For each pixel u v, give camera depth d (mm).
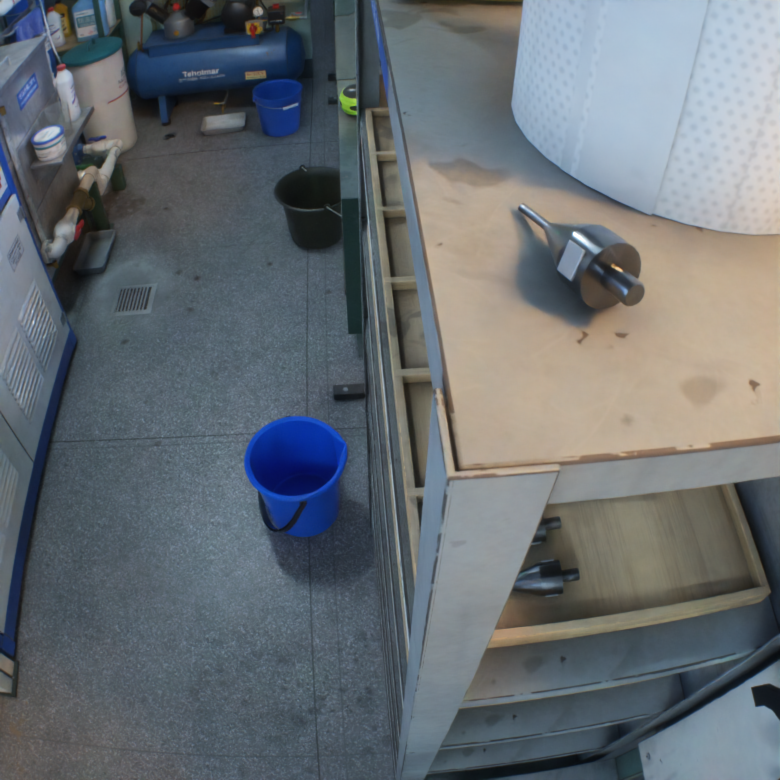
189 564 1876
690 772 591
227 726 1575
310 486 2049
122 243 2806
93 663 1656
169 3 3172
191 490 2036
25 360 1923
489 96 357
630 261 235
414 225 288
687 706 625
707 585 505
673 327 244
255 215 2919
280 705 1623
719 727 545
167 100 3419
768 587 488
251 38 3178
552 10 266
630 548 529
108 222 2846
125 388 2288
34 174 2200
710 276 264
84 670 1639
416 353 661
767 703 422
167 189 3065
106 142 2998
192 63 3204
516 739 638
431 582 261
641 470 215
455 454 209
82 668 1642
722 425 215
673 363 232
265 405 2253
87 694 1594
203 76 3260
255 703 1622
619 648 483
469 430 213
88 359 2373
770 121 237
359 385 2277
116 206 2988
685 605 482
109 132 3165
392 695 1106
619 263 234
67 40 3147
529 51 300
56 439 2139
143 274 2672
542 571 490
